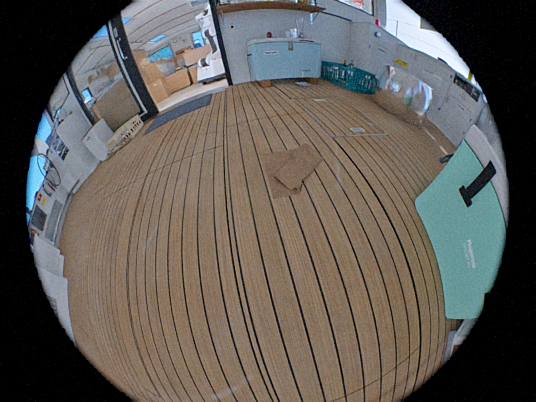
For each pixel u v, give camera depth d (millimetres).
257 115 668
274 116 644
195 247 334
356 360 138
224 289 276
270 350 192
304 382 127
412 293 191
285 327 221
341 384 99
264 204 382
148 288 269
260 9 458
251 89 996
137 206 434
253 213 371
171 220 383
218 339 208
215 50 1278
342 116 627
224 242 336
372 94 773
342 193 376
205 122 709
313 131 546
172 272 298
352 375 110
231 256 319
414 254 245
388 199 348
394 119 645
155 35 988
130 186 512
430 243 243
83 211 514
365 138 511
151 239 353
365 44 614
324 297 247
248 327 226
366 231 310
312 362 162
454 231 143
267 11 487
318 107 693
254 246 325
